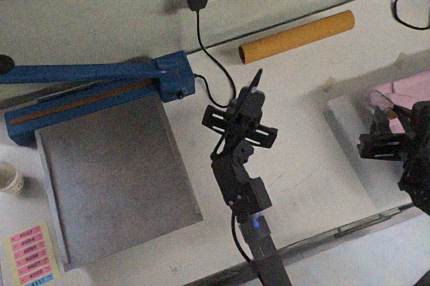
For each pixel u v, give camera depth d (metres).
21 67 0.906
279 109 1.147
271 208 1.040
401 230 1.150
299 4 1.249
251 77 1.187
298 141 1.109
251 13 1.203
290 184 1.063
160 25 1.109
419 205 0.632
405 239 1.141
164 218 0.960
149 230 0.950
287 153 1.096
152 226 0.954
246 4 1.159
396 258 1.122
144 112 1.067
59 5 0.940
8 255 1.004
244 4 1.156
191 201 0.961
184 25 1.144
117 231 0.951
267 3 1.189
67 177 1.002
